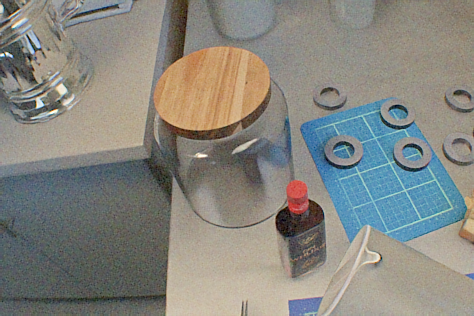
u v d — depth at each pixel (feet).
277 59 2.509
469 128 1.969
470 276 1.522
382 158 1.942
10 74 2.045
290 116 2.211
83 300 4.742
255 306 1.625
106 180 2.459
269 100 1.487
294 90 2.324
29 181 2.447
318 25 2.656
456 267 1.565
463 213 1.693
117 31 2.757
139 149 2.097
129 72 2.446
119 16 2.880
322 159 1.998
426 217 1.718
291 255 1.469
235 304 1.644
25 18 1.885
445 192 1.772
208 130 1.384
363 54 2.419
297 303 1.598
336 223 1.791
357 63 2.379
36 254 3.358
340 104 2.166
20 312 4.739
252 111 1.400
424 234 1.682
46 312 4.700
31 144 2.217
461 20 2.491
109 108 2.278
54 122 2.294
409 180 1.844
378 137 2.021
